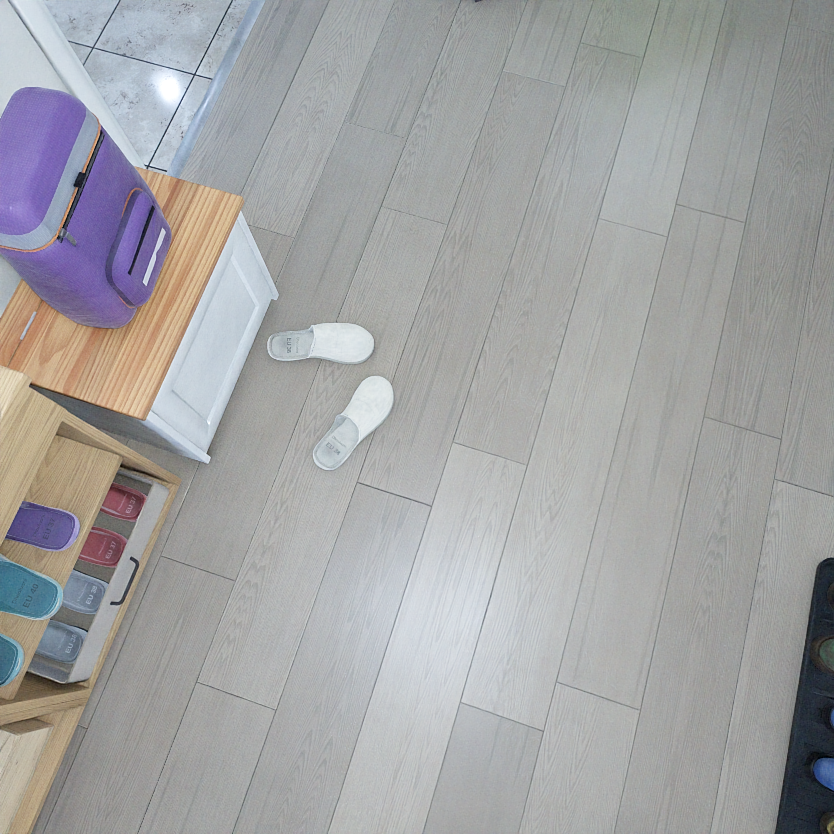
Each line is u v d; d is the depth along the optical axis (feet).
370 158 6.507
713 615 5.295
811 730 5.039
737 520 5.500
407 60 6.828
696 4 6.990
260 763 5.033
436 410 5.789
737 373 5.855
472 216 6.316
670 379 5.845
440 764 5.018
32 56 4.215
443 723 5.097
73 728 4.893
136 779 5.011
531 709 5.118
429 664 5.215
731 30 6.892
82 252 3.715
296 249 6.239
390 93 6.717
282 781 4.998
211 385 5.341
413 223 6.302
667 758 5.014
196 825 4.923
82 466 4.451
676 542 5.461
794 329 5.964
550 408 5.783
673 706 5.113
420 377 5.875
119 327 4.400
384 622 5.306
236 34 6.935
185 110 6.686
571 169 6.449
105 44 6.926
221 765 5.032
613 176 6.422
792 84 6.697
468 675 5.192
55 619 5.076
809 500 5.540
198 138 6.592
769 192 6.356
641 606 5.319
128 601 5.151
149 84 6.779
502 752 5.037
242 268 5.204
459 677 5.187
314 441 5.723
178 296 4.522
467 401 5.809
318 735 5.083
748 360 5.887
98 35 6.959
